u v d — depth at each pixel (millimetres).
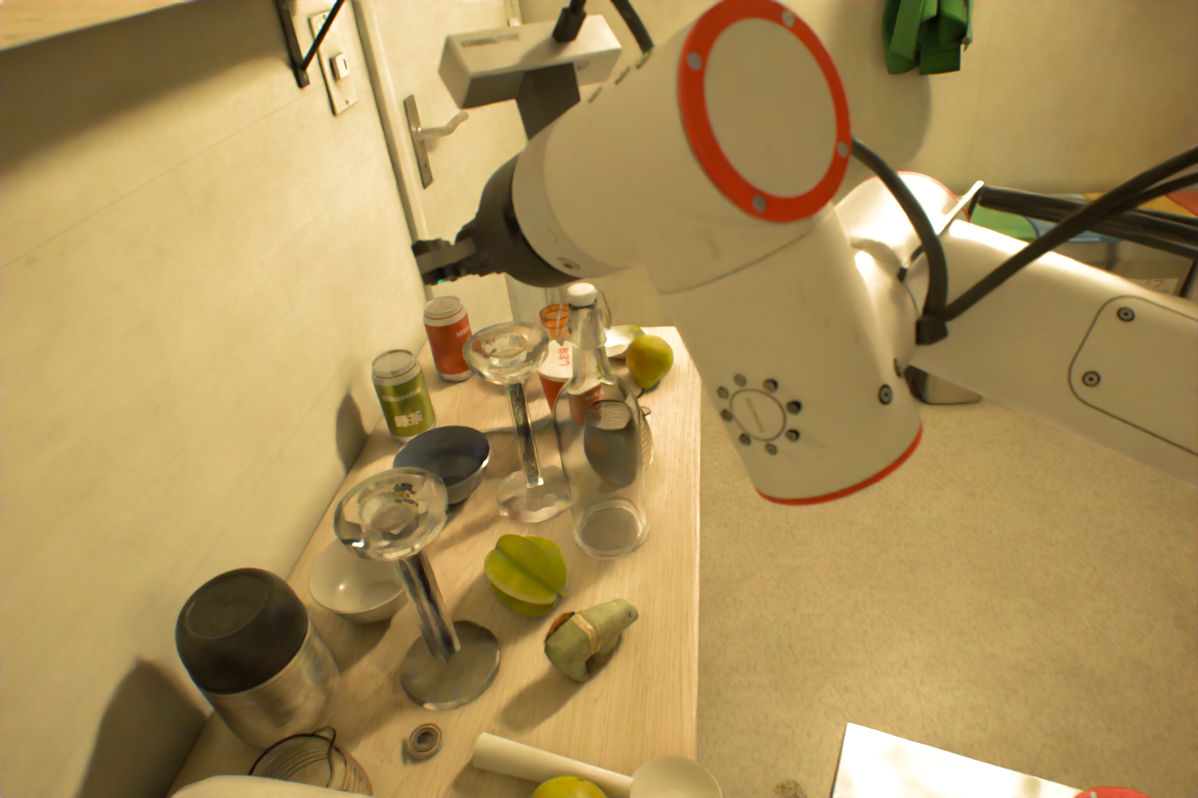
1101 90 1793
